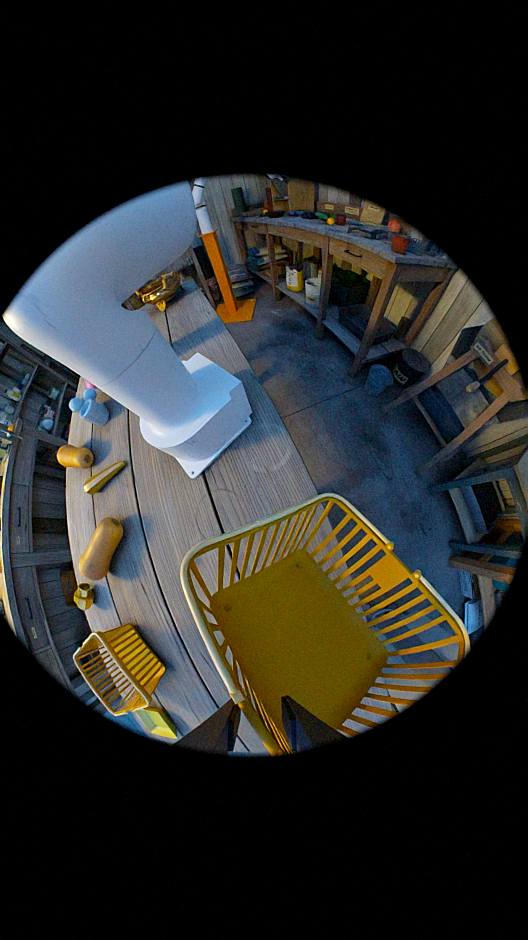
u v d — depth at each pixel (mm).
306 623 116
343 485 984
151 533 257
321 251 1054
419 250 286
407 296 701
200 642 198
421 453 904
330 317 1090
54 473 1147
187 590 64
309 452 1076
